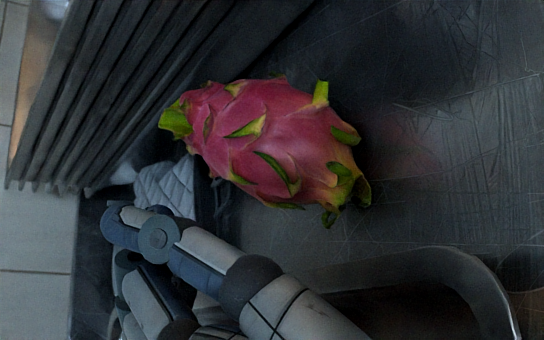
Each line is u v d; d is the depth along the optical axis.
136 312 0.180
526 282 0.219
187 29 0.387
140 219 0.185
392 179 0.298
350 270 0.256
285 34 0.426
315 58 0.383
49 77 0.404
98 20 0.344
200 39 0.394
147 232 0.181
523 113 0.232
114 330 0.599
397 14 0.313
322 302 0.161
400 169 0.293
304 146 0.295
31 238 0.755
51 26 0.747
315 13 0.392
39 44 0.731
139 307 0.179
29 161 0.576
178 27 0.378
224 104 0.309
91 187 0.668
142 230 0.182
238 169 0.309
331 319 0.155
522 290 0.220
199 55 0.401
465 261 0.199
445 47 0.277
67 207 0.795
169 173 0.547
